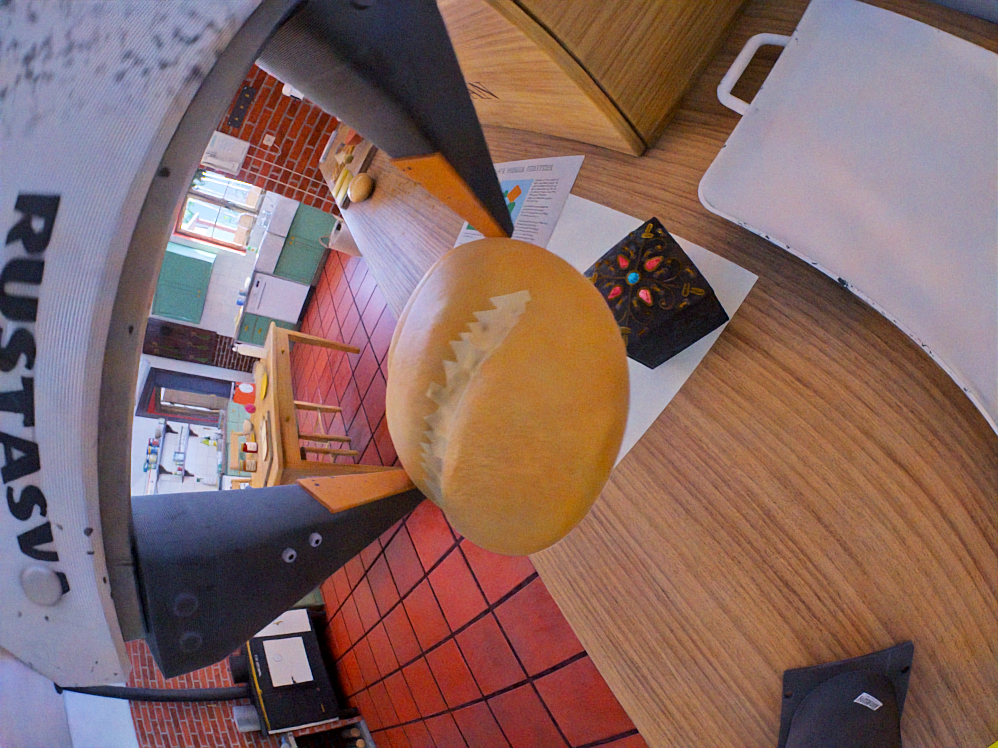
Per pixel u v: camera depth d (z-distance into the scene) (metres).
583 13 0.143
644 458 0.209
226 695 1.873
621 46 0.165
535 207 0.317
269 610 0.055
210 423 4.190
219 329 4.701
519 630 1.281
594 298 0.069
